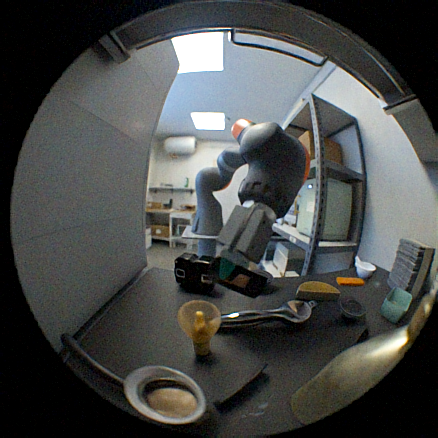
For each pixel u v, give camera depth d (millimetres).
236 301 307
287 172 213
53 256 68
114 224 240
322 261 970
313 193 721
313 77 784
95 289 155
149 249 2640
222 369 118
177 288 329
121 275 254
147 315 204
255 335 197
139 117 246
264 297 326
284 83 1052
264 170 217
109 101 125
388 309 116
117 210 248
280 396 56
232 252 185
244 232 192
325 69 549
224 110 1869
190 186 3110
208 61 794
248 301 308
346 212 648
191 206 2984
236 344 175
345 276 394
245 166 3269
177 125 2352
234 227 204
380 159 408
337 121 639
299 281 403
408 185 233
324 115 639
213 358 140
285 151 212
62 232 94
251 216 201
